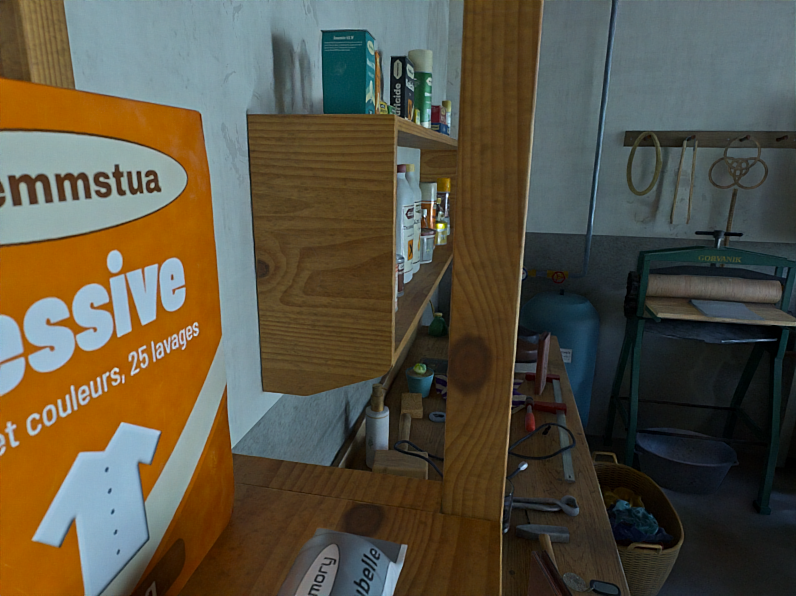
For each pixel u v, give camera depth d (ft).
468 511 1.100
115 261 0.688
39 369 0.576
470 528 1.065
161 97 1.669
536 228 9.258
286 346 2.452
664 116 8.406
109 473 0.698
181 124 0.823
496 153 0.906
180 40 1.745
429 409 5.012
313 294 2.356
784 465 9.033
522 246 0.939
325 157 2.184
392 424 4.719
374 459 3.844
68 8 1.300
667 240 8.869
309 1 2.810
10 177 0.528
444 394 5.285
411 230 3.769
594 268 9.230
